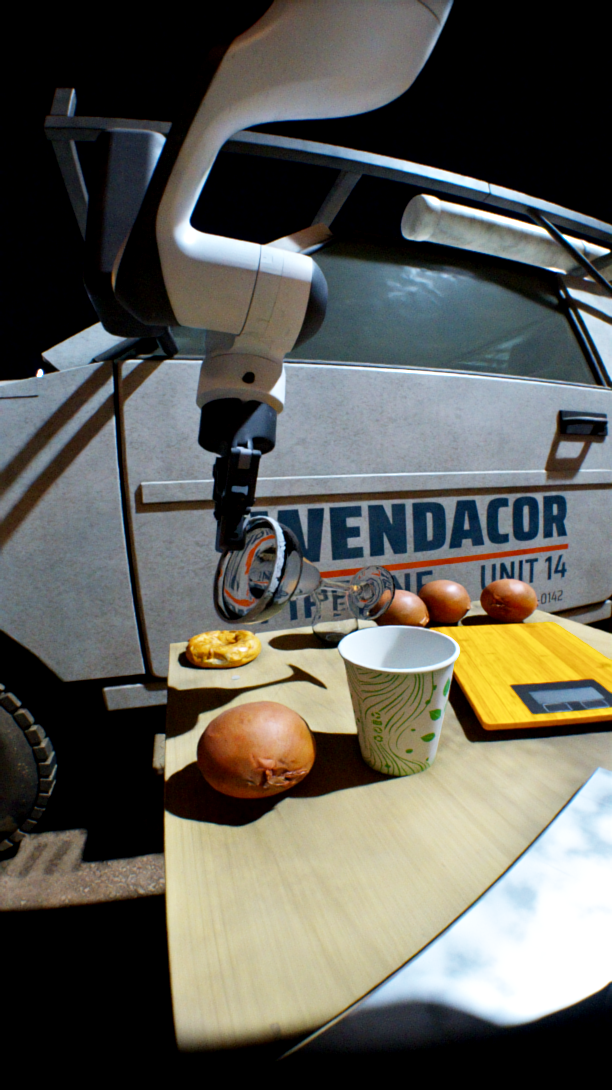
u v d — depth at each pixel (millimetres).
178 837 200
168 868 177
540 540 1037
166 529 768
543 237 1336
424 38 168
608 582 1134
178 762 275
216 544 390
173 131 211
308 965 122
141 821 907
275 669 438
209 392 379
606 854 153
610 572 1133
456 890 157
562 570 1069
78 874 716
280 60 174
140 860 775
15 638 702
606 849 157
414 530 921
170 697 376
